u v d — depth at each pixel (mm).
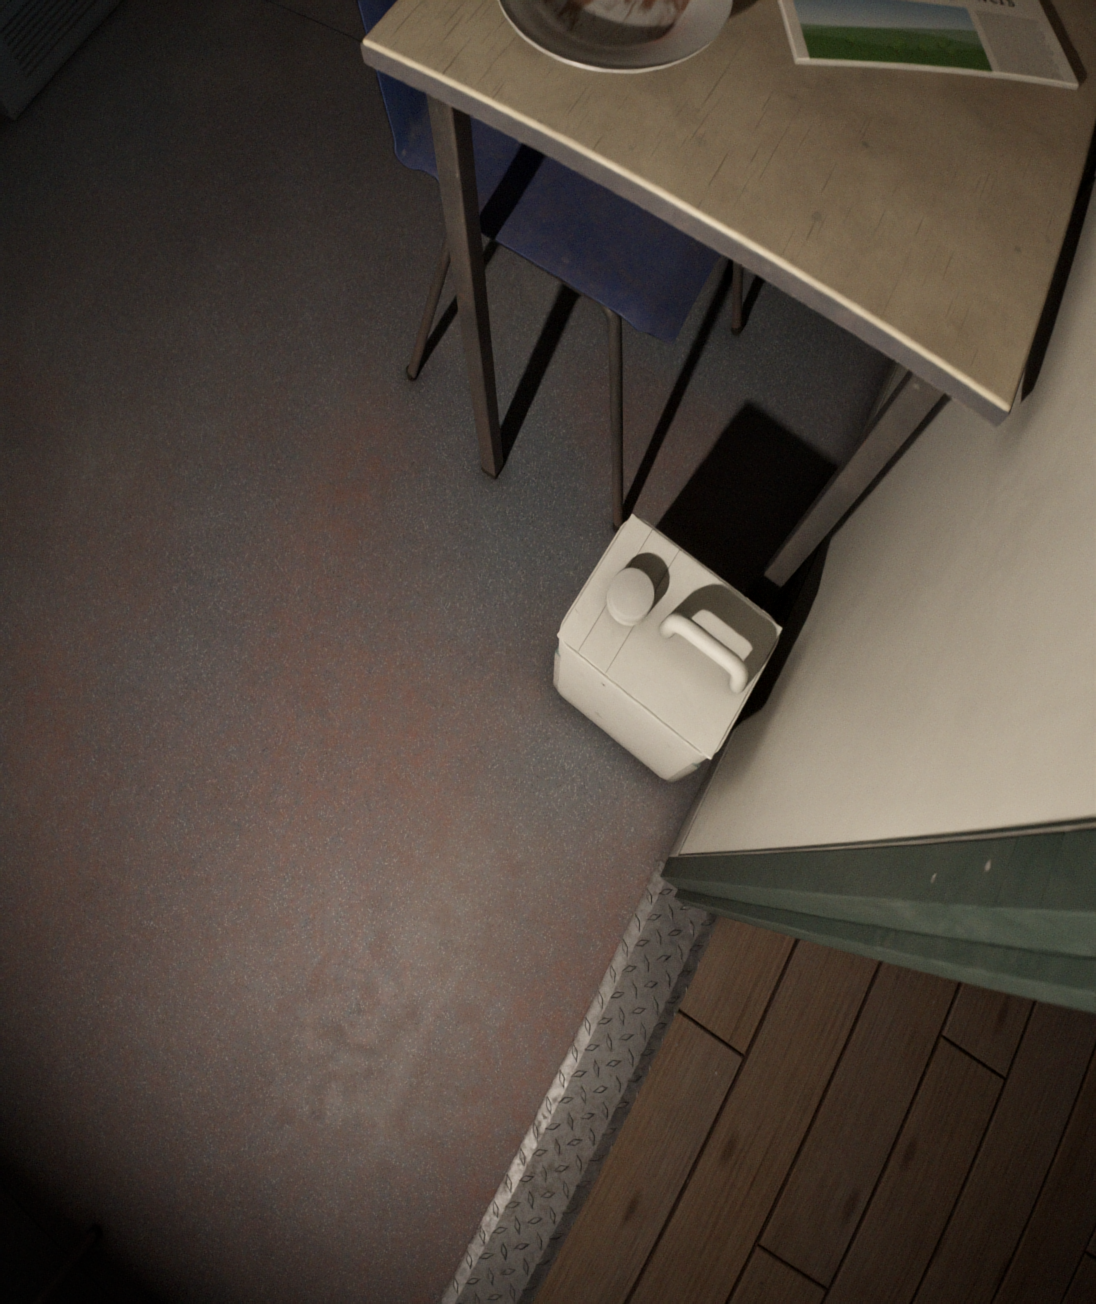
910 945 397
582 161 554
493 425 1147
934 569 566
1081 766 270
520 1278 1007
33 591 1245
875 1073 1073
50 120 1502
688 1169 1045
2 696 1202
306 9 1563
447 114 644
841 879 454
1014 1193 1026
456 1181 1041
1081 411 414
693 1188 1038
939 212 536
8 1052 1071
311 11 1561
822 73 567
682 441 1308
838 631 786
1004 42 577
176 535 1268
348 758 1181
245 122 1482
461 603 1240
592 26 569
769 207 534
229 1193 1032
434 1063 1079
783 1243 1019
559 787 1171
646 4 576
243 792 1168
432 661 1217
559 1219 1026
